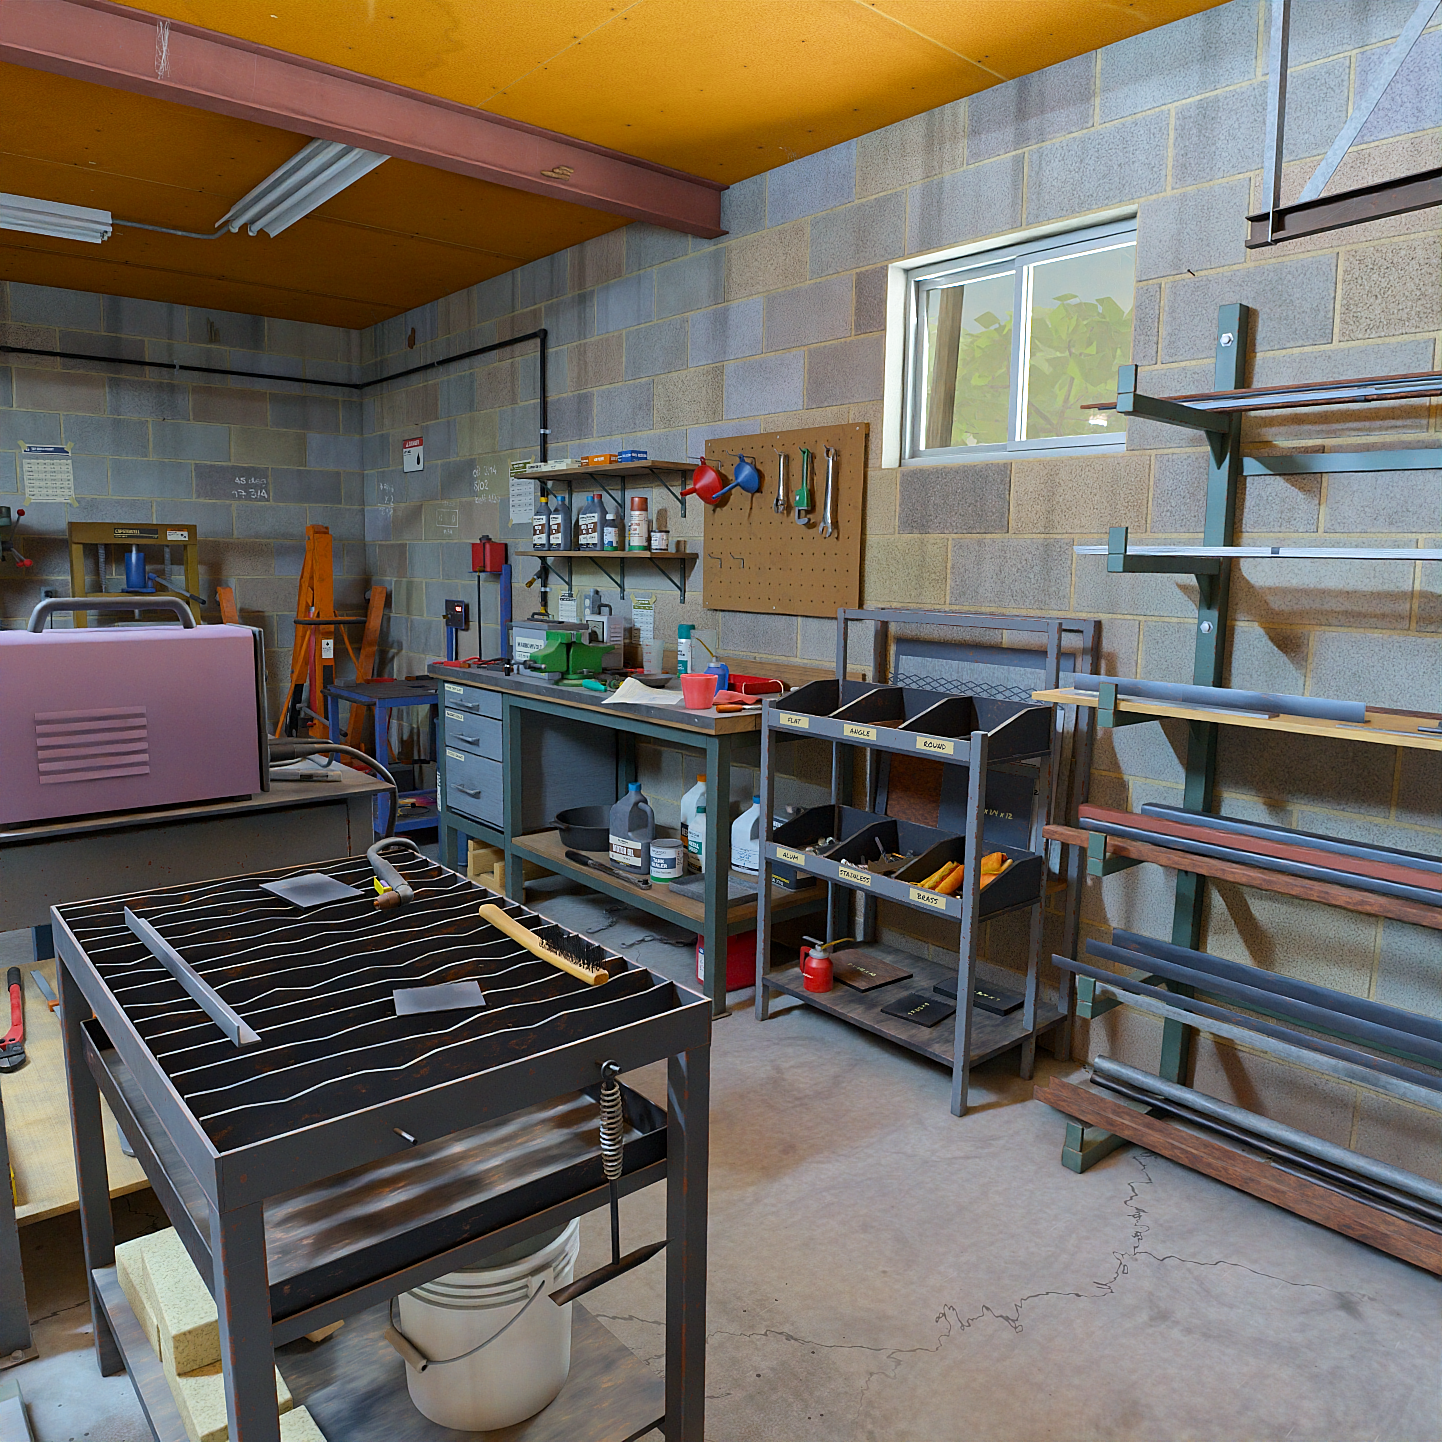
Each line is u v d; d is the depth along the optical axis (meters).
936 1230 2.133
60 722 1.646
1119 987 2.377
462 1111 1.095
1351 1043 2.338
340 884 1.701
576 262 4.378
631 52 2.676
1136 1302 1.918
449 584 5.462
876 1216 2.178
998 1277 1.988
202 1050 1.141
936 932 3.222
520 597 4.930
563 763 4.140
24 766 1.620
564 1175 1.245
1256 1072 2.508
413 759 5.452
